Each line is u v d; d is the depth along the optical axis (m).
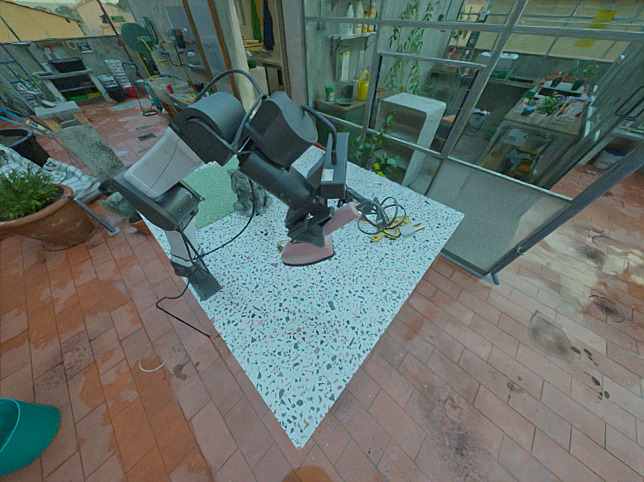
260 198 0.880
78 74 4.154
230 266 0.738
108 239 1.915
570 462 0.980
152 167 0.313
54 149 3.114
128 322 1.415
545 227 1.200
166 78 3.523
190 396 1.148
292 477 0.951
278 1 1.504
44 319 1.424
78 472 0.955
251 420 1.083
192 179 1.096
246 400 1.138
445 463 0.981
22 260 1.754
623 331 1.380
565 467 0.969
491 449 1.011
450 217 0.911
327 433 1.050
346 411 1.108
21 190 1.577
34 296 1.537
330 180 0.235
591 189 0.988
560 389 1.170
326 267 0.736
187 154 0.268
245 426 1.067
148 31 3.232
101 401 1.130
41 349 1.299
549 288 1.593
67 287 1.588
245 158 0.267
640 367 1.240
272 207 0.953
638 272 1.689
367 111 1.564
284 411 0.475
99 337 1.350
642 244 1.890
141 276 1.655
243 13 4.444
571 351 1.301
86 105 4.495
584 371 1.228
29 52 3.889
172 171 0.310
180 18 2.515
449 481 0.943
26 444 0.917
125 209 1.673
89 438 1.032
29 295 1.542
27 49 3.858
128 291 1.569
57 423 1.048
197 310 1.472
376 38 1.255
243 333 0.588
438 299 1.532
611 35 0.740
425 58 1.146
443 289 1.587
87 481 0.937
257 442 1.028
